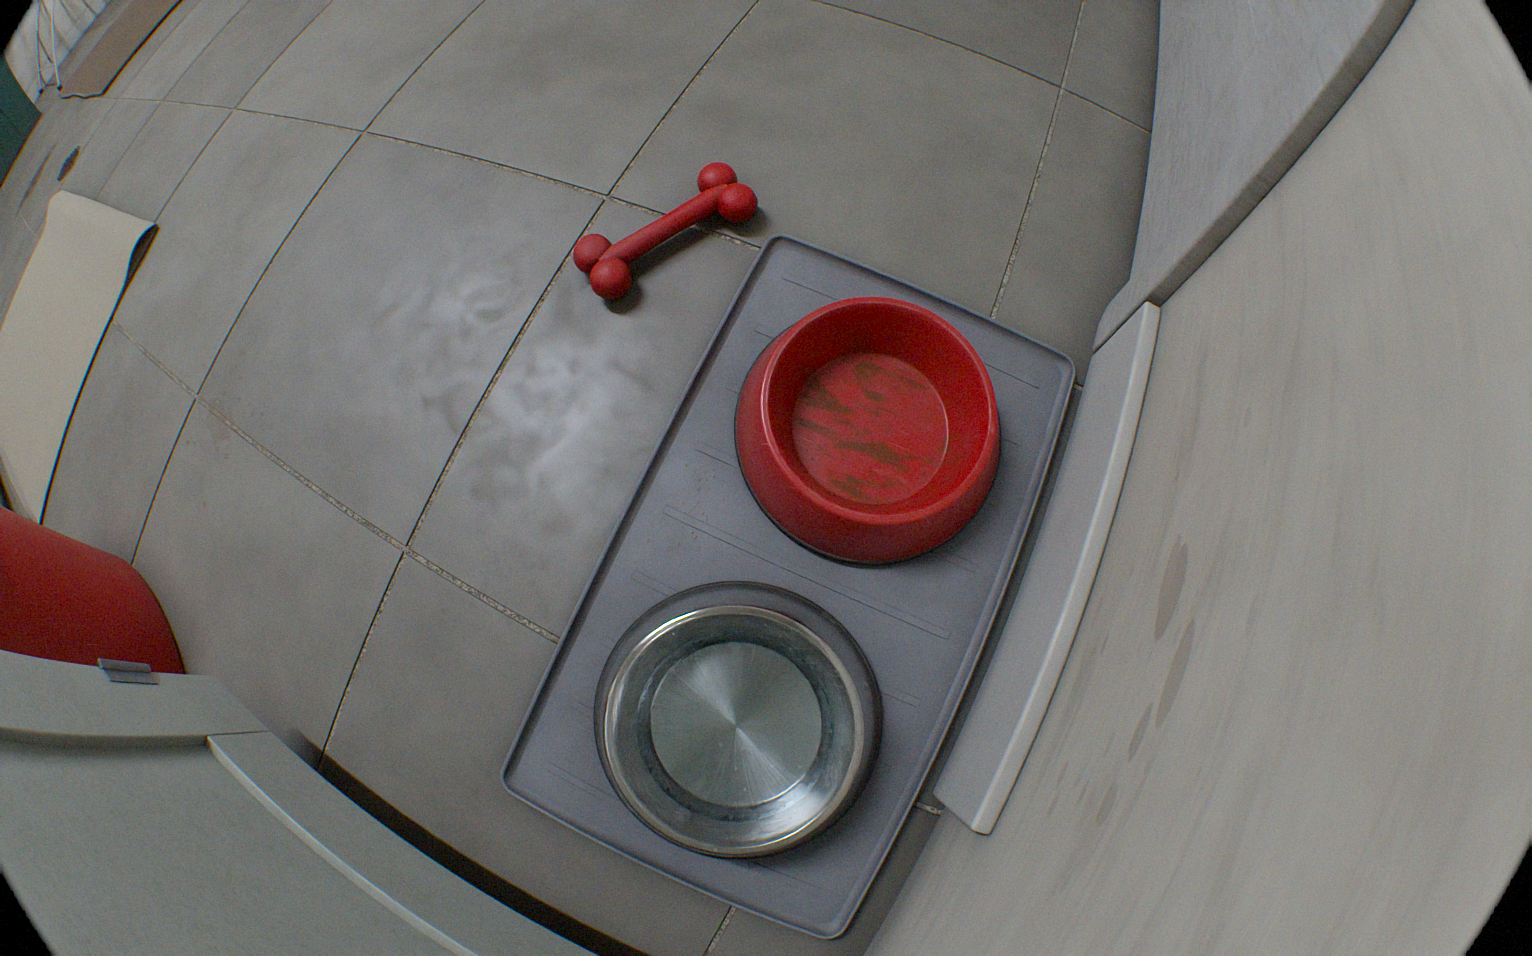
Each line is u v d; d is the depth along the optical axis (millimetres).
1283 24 255
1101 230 527
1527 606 61
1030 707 336
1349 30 155
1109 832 213
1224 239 317
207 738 285
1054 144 553
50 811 114
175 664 428
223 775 271
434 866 326
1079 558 359
